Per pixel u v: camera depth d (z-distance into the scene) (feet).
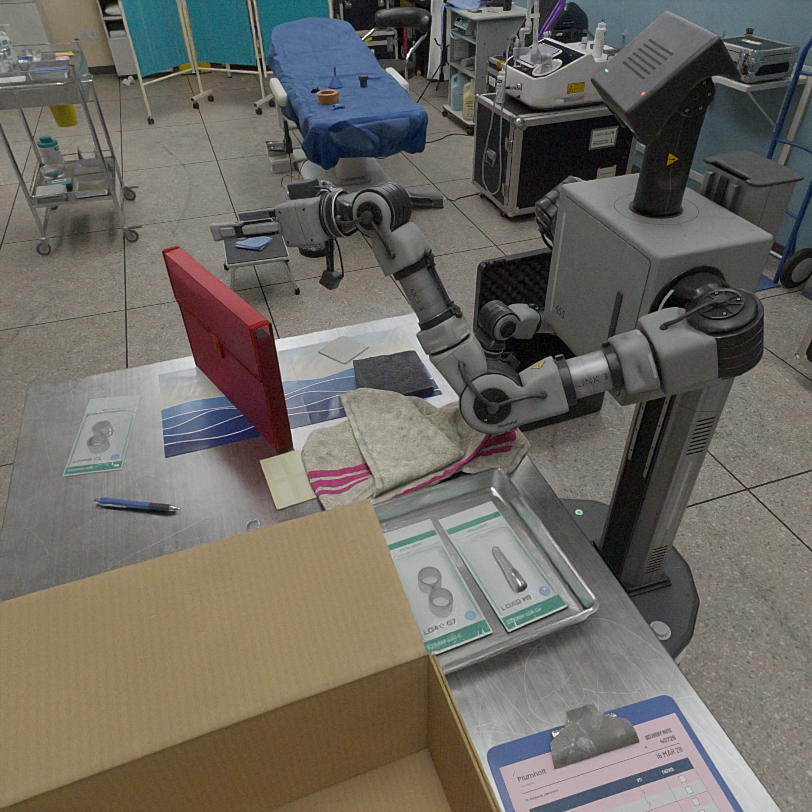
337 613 2.013
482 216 13.129
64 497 3.334
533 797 2.213
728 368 2.943
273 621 1.988
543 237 4.150
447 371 3.050
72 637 1.929
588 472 7.523
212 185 14.680
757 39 10.422
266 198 14.054
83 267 11.701
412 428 3.458
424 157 15.870
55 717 1.793
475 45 17.512
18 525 3.198
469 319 10.137
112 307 10.607
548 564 2.946
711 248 3.028
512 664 2.589
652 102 2.758
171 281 3.795
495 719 2.425
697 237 3.101
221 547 2.132
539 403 3.051
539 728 2.398
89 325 10.193
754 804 2.204
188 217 13.338
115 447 3.611
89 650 1.907
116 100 20.177
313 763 2.111
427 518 3.171
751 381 8.784
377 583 2.082
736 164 3.425
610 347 3.031
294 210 2.957
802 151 10.604
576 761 2.290
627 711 2.432
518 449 3.518
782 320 9.926
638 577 5.169
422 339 3.055
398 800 2.212
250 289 10.996
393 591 2.067
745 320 2.803
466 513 3.178
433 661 1.932
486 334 4.421
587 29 14.081
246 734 1.860
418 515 3.187
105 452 3.582
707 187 3.494
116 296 10.882
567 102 11.862
